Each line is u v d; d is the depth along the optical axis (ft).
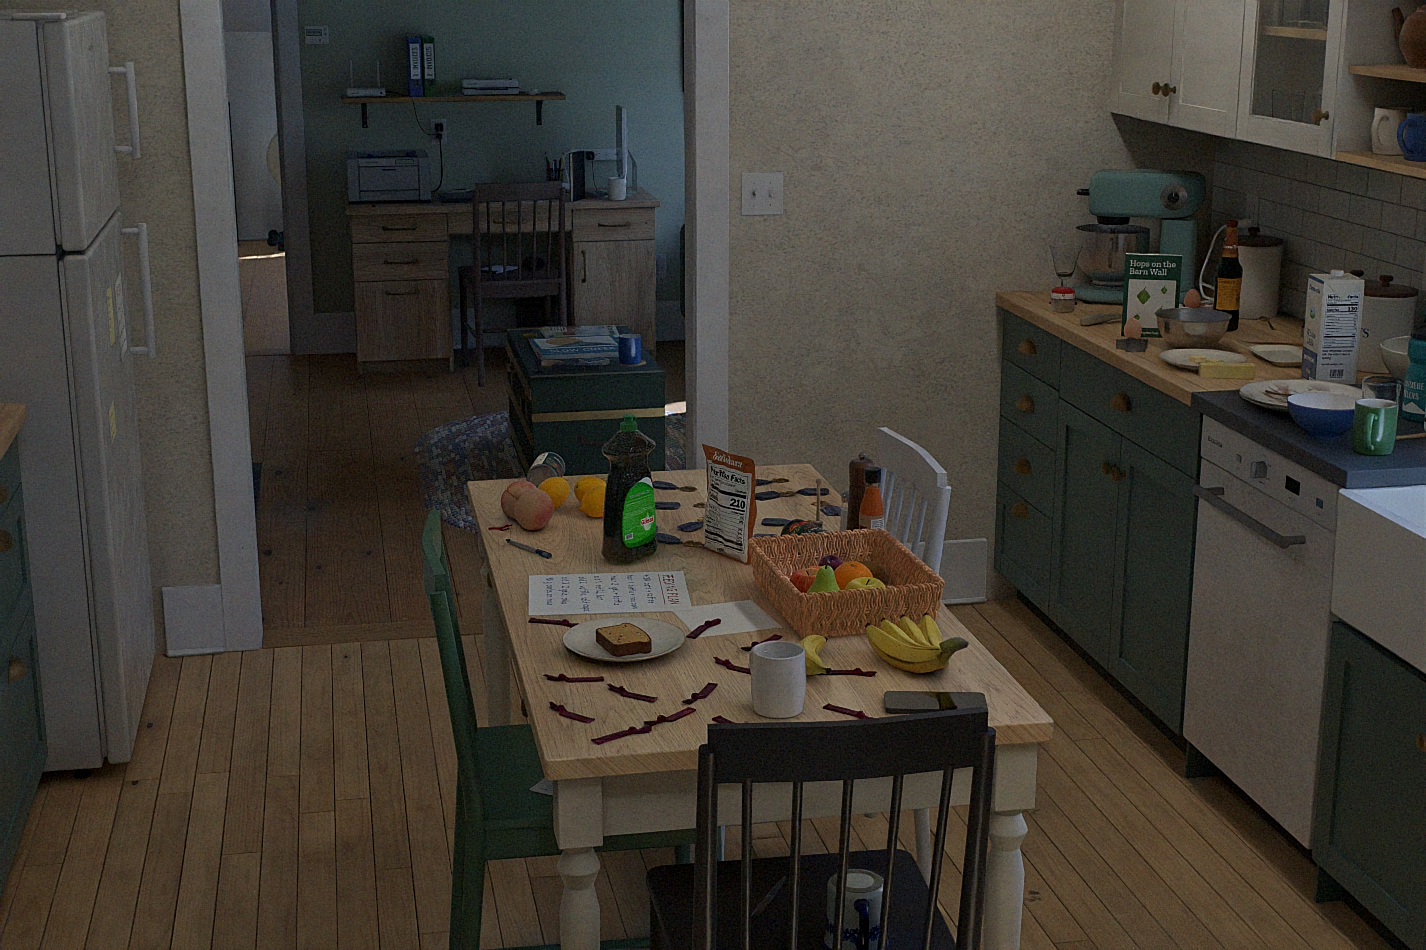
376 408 26.416
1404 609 11.105
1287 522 12.724
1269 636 13.057
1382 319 14.309
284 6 28.537
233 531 17.041
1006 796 9.476
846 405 17.883
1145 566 15.095
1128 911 12.645
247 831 13.806
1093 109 17.597
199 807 14.191
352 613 18.311
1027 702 9.580
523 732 11.705
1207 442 13.817
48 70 13.248
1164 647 14.820
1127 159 17.782
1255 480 13.119
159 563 17.053
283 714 15.905
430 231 27.961
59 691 14.373
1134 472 15.211
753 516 11.679
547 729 9.259
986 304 17.887
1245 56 14.968
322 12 28.719
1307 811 12.658
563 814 9.055
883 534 11.436
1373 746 11.844
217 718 15.826
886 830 13.806
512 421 24.140
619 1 29.494
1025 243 17.805
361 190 27.992
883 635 10.050
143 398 16.657
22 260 13.532
